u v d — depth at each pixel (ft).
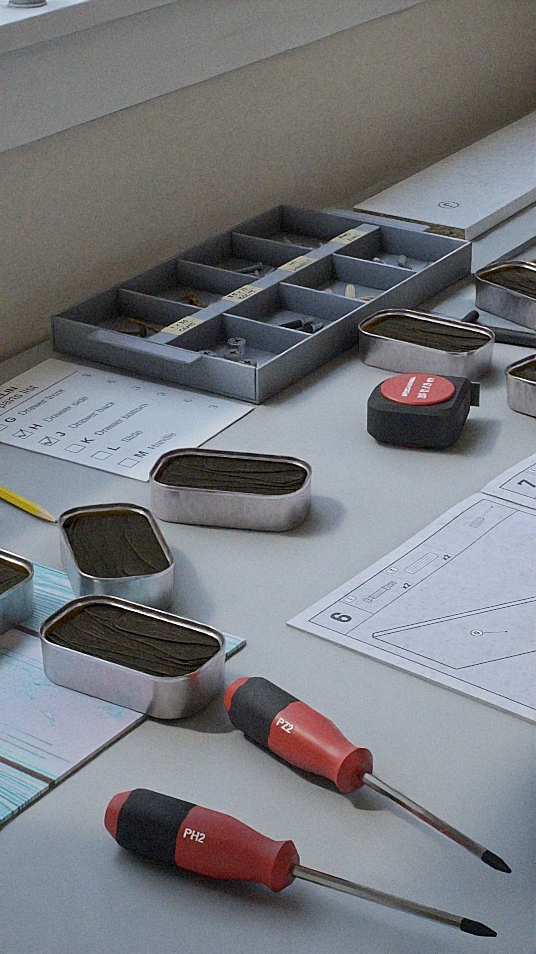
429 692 3.365
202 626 3.398
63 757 3.183
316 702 3.342
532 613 3.594
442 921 2.726
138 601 3.578
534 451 4.254
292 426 4.396
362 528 3.933
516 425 4.382
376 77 6.168
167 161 5.355
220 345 4.817
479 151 6.204
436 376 4.358
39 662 3.458
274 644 3.521
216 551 3.852
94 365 4.744
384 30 6.135
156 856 2.901
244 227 5.438
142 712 3.296
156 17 5.069
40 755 3.190
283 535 3.910
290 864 2.829
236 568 3.786
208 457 4.090
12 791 3.098
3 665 3.450
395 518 3.971
